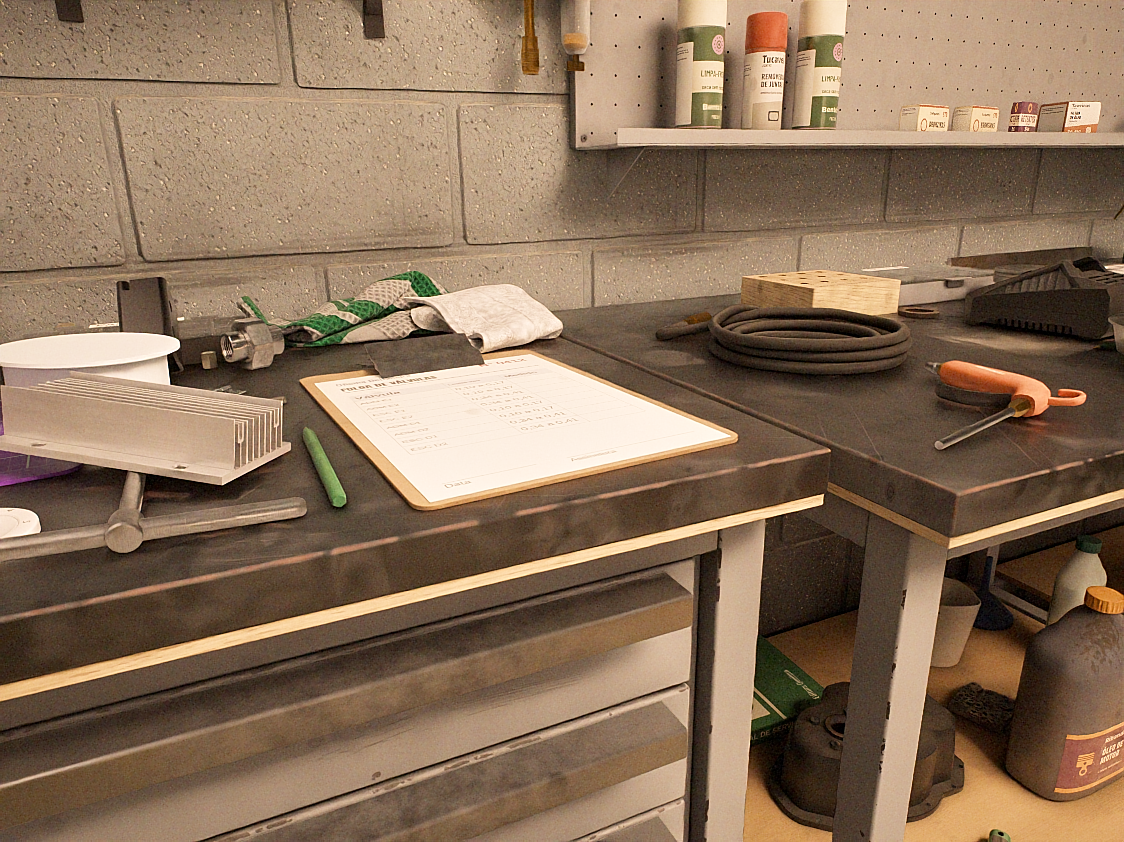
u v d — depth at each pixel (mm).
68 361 541
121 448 450
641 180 1157
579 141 1077
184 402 474
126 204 892
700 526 464
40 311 883
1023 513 504
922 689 580
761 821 1088
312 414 585
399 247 1034
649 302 1202
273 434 484
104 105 858
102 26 835
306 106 939
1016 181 1494
